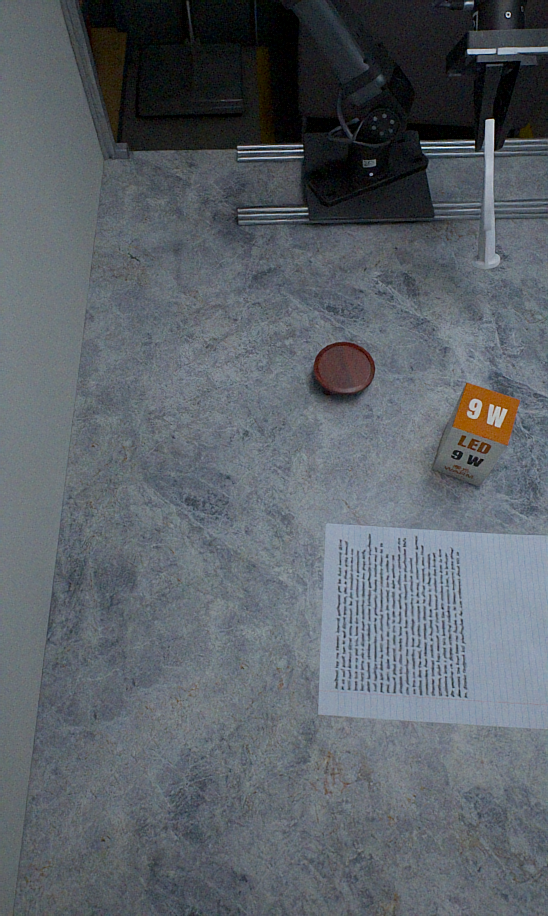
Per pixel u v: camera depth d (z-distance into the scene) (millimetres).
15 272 662
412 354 893
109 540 767
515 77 740
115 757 662
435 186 1043
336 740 671
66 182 849
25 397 677
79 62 918
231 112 2416
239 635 719
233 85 2409
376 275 957
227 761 661
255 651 711
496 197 1033
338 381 837
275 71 2577
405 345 900
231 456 819
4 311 630
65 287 829
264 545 766
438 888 614
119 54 2421
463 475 795
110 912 603
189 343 898
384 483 805
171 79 2421
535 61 728
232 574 750
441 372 880
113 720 678
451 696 692
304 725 678
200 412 848
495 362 889
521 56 721
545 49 727
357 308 929
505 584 748
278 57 2618
